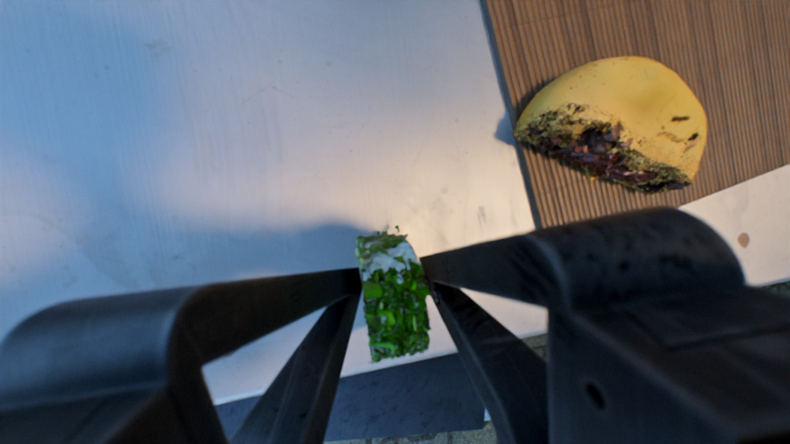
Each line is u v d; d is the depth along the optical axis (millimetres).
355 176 116
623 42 134
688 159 113
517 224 133
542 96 113
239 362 112
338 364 67
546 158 130
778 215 169
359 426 617
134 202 101
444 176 124
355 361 121
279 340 114
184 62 102
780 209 169
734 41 148
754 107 154
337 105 113
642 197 142
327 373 59
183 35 101
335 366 65
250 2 105
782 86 158
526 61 125
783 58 156
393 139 119
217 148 105
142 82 99
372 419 622
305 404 52
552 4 126
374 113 116
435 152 123
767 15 152
